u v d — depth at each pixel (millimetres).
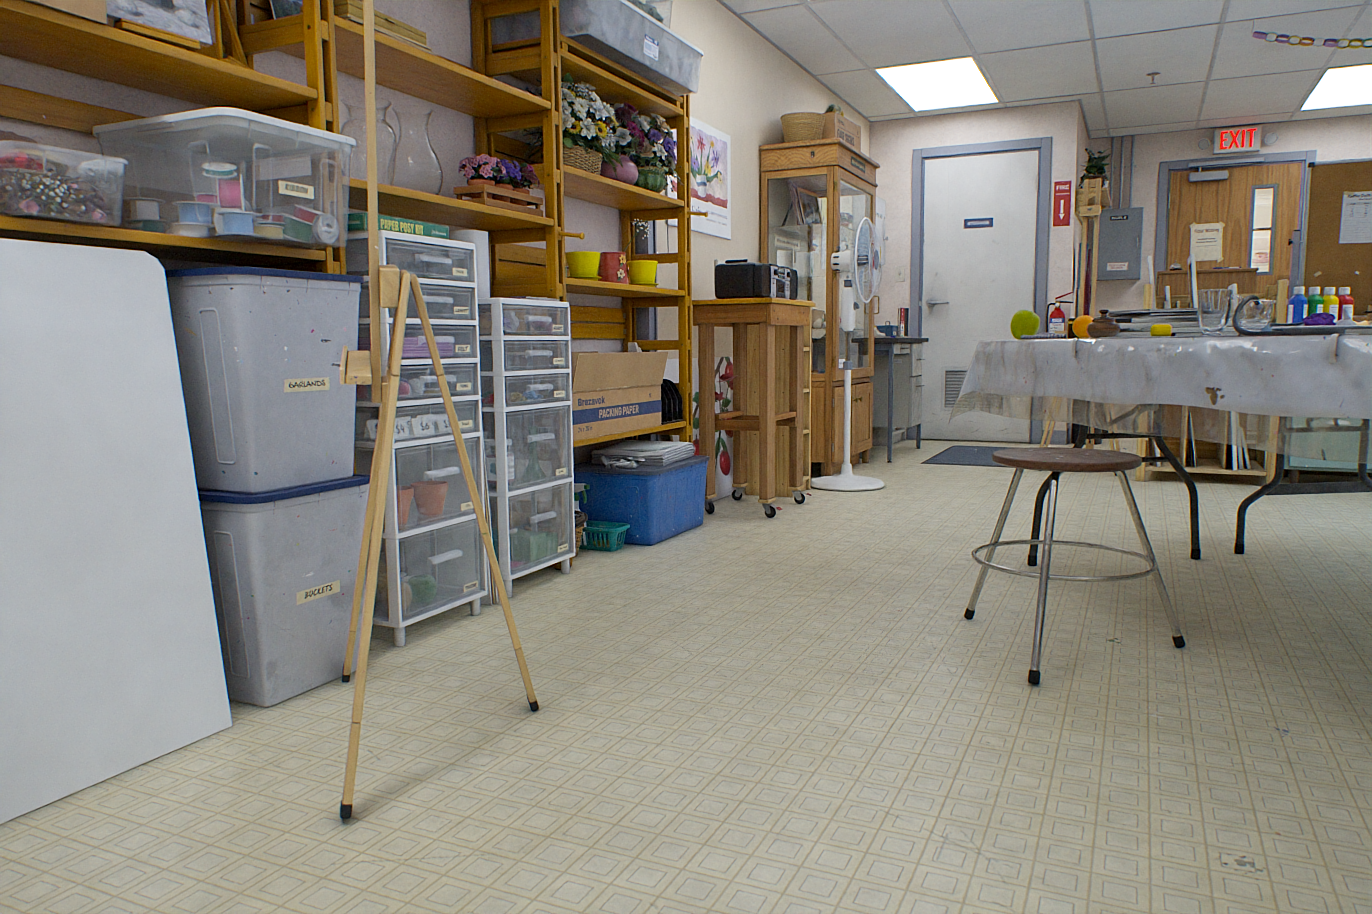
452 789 1588
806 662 2205
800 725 1842
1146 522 3867
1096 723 1839
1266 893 1270
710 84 4540
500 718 1889
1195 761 1669
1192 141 7482
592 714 1906
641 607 2679
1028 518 3977
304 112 2178
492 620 2565
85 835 1448
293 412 1965
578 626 2503
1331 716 1863
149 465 1745
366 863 1363
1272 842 1398
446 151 2981
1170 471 4934
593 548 3433
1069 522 3881
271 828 1464
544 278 3060
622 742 1770
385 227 2287
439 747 1755
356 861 1368
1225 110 6842
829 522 3926
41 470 1575
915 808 1510
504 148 3205
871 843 1405
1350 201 5431
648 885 1301
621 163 3478
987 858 1362
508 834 1440
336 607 2092
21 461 1548
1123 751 1712
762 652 2279
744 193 4976
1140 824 1454
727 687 2049
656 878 1318
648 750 1734
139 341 1745
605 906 1253
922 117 6955
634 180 3527
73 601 1606
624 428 3470
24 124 1863
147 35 1824
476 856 1379
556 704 1960
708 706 1942
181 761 1705
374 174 1588
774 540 3577
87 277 1667
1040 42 5259
